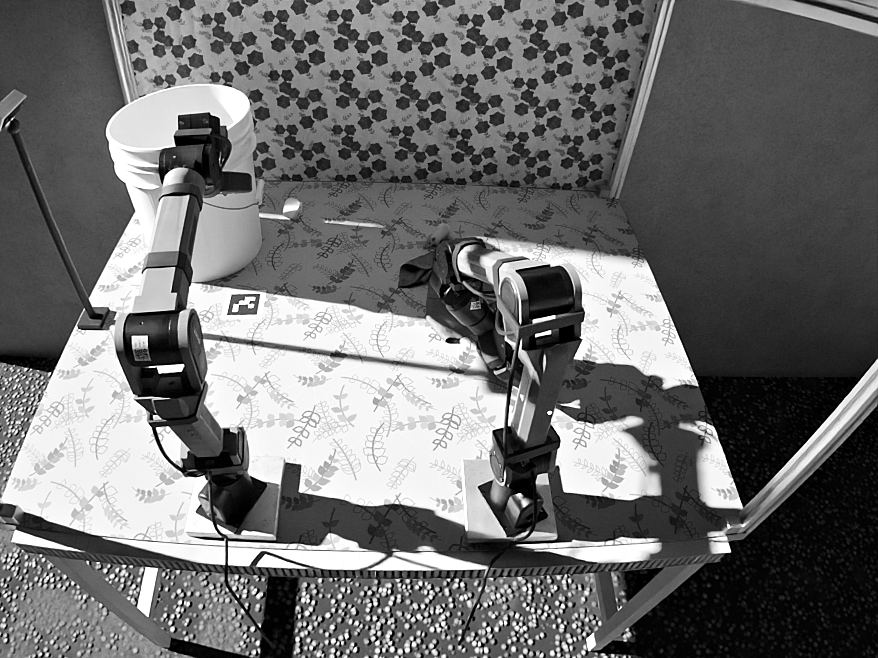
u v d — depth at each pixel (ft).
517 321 2.186
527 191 5.242
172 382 2.081
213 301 4.055
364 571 2.864
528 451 2.600
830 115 4.794
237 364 3.678
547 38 4.237
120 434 3.251
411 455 3.305
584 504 3.142
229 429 2.723
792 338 7.205
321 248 4.515
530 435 2.540
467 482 3.142
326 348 3.817
